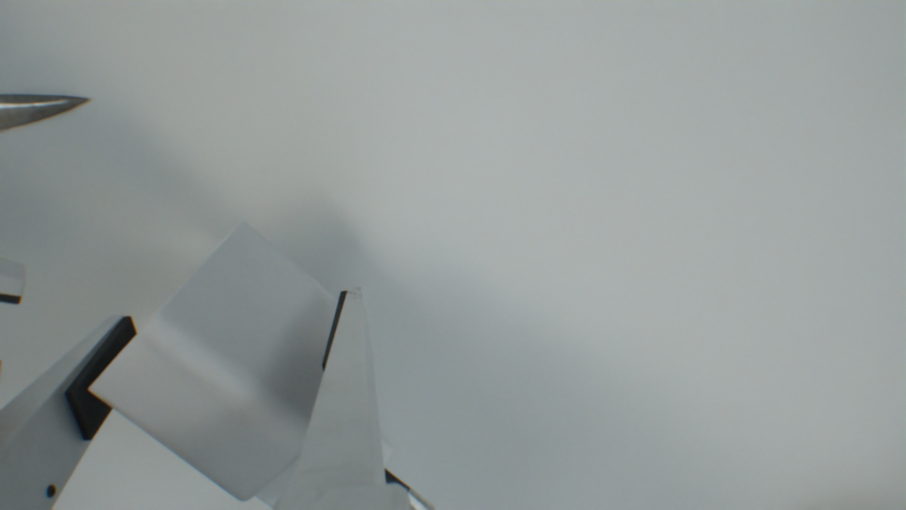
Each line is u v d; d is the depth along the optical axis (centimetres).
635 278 24.8
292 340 16.6
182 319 14.4
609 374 24.8
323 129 24.7
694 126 25.0
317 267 24.6
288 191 24.7
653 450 24.7
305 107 24.7
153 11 24.7
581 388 24.7
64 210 24.5
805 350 24.9
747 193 25.0
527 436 24.7
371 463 10.9
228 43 24.7
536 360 24.7
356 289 17.1
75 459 14.7
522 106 24.9
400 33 24.8
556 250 24.8
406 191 24.7
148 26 24.7
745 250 24.9
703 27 25.0
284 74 24.7
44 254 24.5
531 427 24.7
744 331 24.9
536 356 24.7
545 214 24.8
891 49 25.1
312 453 11.3
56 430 14.1
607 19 25.0
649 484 24.7
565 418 24.7
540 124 24.9
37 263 24.5
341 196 24.7
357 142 24.7
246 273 17.0
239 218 24.6
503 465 24.6
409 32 24.8
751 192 25.0
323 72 24.8
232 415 14.7
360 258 24.7
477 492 24.6
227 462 15.2
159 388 14.5
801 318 24.9
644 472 24.7
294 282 18.2
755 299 24.9
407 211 24.7
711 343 24.8
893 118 25.1
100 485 24.4
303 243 24.6
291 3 24.8
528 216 24.8
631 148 24.9
